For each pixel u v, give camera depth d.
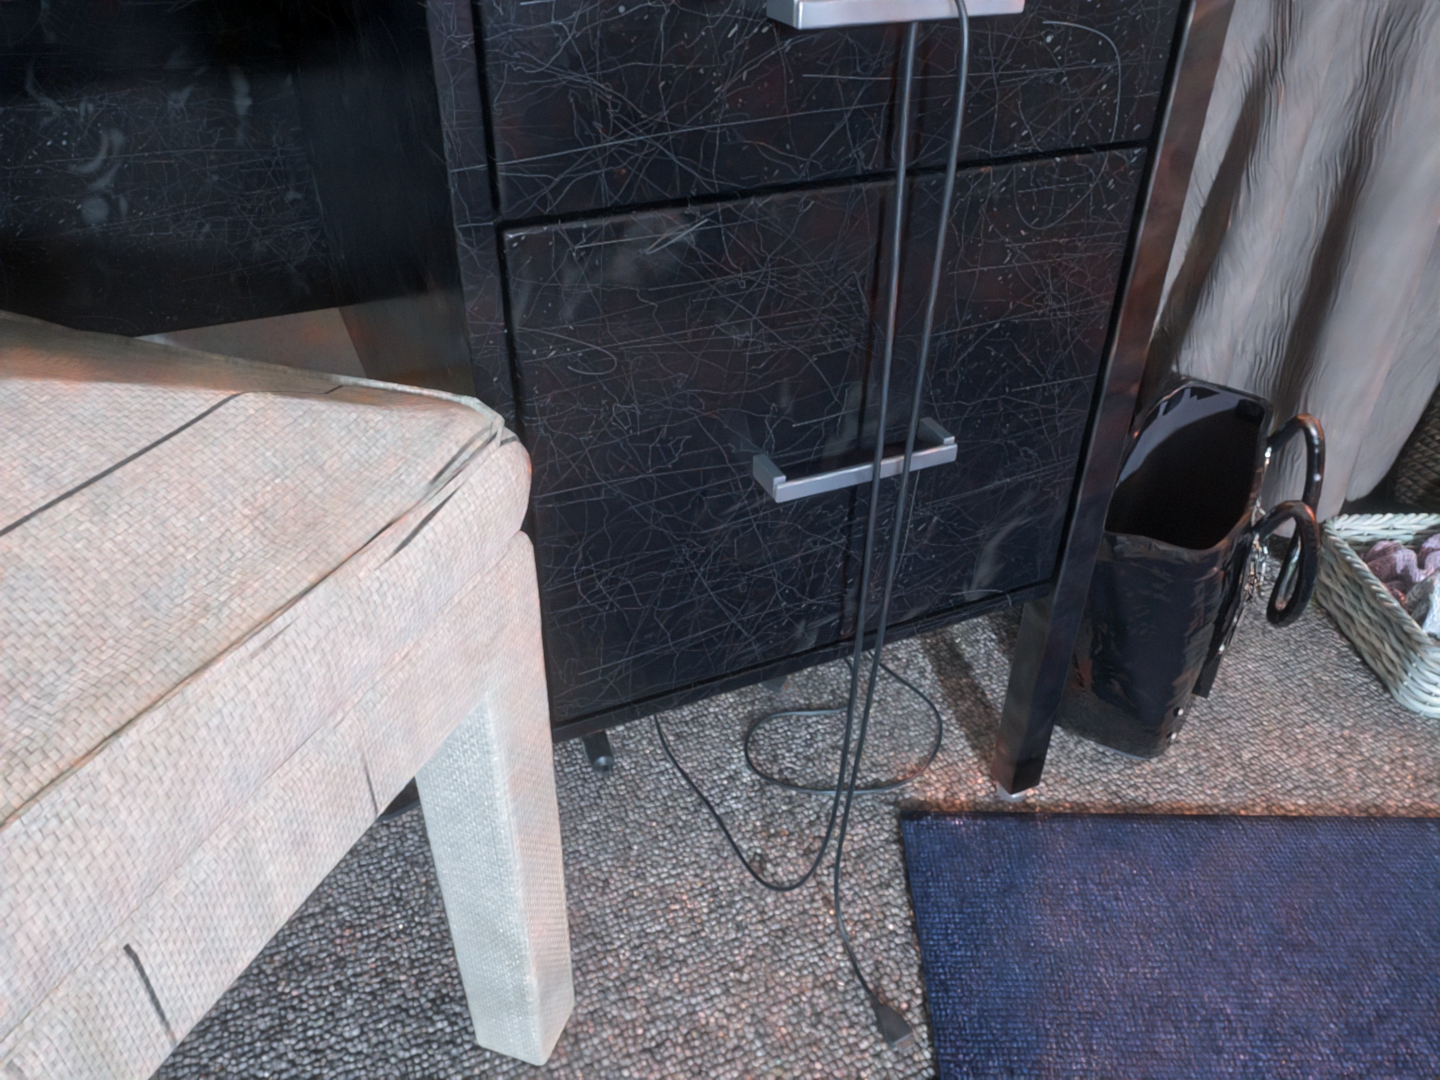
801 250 0.541
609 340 0.523
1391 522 1.111
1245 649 1.063
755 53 0.479
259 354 1.249
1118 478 0.936
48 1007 0.313
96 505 0.373
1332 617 1.105
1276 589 0.932
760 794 0.903
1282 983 0.763
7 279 1.027
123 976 0.342
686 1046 0.724
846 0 0.452
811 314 0.563
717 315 0.540
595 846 0.857
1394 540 1.126
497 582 0.503
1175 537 1.079
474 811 0.572
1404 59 0.917
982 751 0.947
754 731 0.962
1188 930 0.797
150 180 1.033
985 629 1.082
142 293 1.082
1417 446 1.143
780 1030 0.735
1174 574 0.829
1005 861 0.841
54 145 0.987
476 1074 0.707
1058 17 0.532
